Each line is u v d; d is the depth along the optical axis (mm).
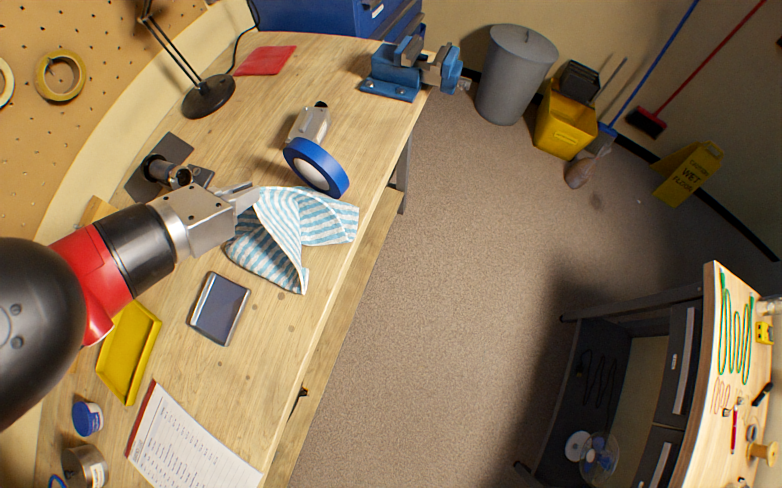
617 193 1513
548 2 1007
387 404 1193
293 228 415
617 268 1367
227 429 369
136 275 178
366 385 1218
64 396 355
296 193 384
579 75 1338
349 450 1128
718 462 301
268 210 368
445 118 1651
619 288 1333
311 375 1002
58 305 70
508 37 1126
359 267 1122
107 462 324
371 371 1237
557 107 1610
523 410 1170
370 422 1168
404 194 1237
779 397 296
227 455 352
